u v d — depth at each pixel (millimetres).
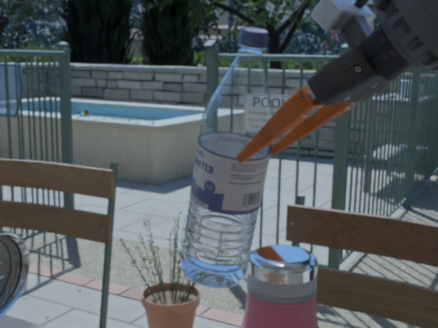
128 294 2774
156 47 12426
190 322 2268
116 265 3168
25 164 1431
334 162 2861
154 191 4881
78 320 2508
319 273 1029
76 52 11126
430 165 5354
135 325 2473
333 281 1020
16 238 683
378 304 991
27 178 1437
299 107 574
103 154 5326
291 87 6765
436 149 5497
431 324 945
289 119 584
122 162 5236
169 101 7588
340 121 2814
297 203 1065
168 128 5096
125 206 4383
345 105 661
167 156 5176
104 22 11016
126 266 3155
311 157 6672
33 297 2731
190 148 5503
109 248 1366
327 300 1031
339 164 2851
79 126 5408
